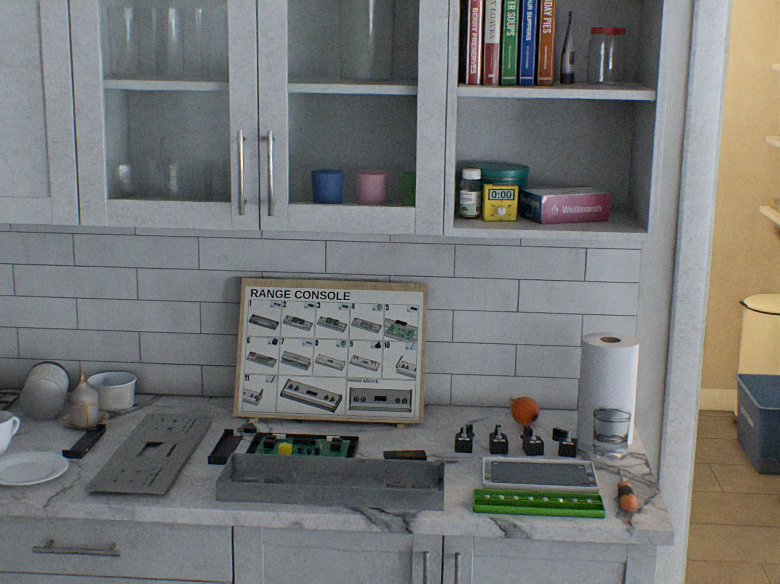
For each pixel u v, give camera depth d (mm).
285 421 2611
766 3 5049
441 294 2669
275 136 2281
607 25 2486
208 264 2693
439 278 2660
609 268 2625
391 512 2138
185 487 2238
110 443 2462
